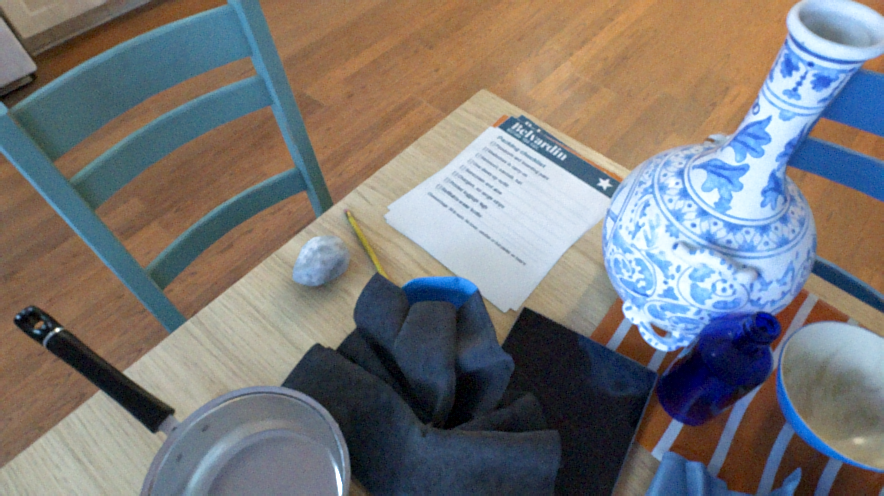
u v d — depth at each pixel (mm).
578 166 796
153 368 607
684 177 534
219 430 531
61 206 691
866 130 743
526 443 527
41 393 1353
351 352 601
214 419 512
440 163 794
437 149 810
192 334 631
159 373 604
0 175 1748
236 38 775
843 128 1977
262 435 561
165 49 727
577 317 657
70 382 1370
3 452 1272
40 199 1697
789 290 520
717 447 572
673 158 561
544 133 834
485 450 514
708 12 2375
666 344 586
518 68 2123
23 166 639
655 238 529
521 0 2390
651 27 2300
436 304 616
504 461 521
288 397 506
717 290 511
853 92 721
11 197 1698
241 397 505
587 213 746
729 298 513
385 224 729
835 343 596
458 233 721
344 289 671
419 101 1999
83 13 2147
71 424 570
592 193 767
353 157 1832
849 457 547
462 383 580
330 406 565
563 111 1989
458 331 611
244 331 635
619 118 1976
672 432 579
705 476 538
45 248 1595
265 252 1607
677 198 525
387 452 536
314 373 580
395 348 571
